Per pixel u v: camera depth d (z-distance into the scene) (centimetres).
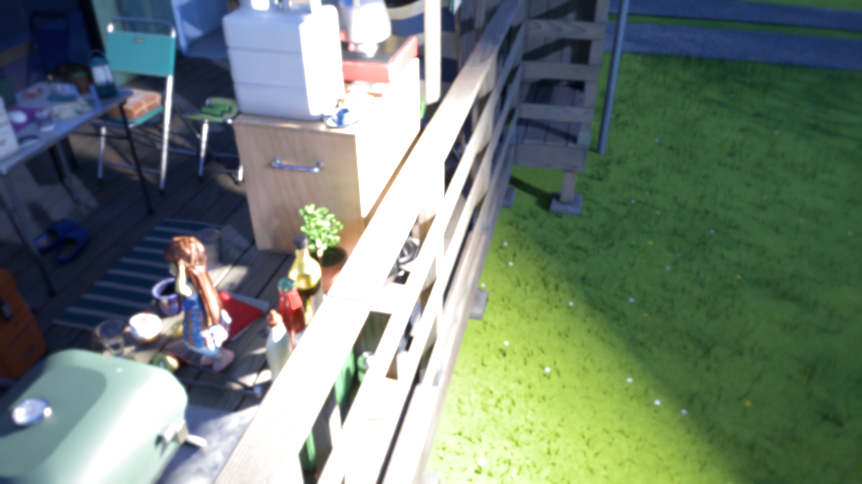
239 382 140.8
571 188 459.4
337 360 123.1
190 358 149.4
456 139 379.4
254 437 108.1
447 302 294.8
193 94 515.6
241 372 145.5
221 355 143.1
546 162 447.3
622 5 479.1
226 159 418.8
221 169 390.1
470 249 287.0
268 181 172.2
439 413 260.1
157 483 121.2
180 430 110.5
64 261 320.8
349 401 224.7
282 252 184.7
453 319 284.8
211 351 139.9
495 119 410.8
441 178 205.3
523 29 394.3
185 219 357.2
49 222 355.2
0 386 109.8
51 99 317.1
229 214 361.7
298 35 151.4
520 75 413.8
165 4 560.7
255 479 101.2
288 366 121.8
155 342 154.0
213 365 145.2
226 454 126.7
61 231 336.0
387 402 224.0
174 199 375.6
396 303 220.4
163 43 367.0
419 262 184.4
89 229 349.0
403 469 199.1
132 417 102.9
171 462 125.2
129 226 351.3
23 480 89.9
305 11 158.3
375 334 223.9
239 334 155.4
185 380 140.7
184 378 144.1
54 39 500.4
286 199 174.0
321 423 166.1
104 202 373.2
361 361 216.0
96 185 390.3
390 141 186.9
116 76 523.6
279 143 164.7
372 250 154.0
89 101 316.0
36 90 324.8
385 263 149.5
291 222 177.9
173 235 343.0
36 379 106.2
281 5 162.7
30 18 474.3
